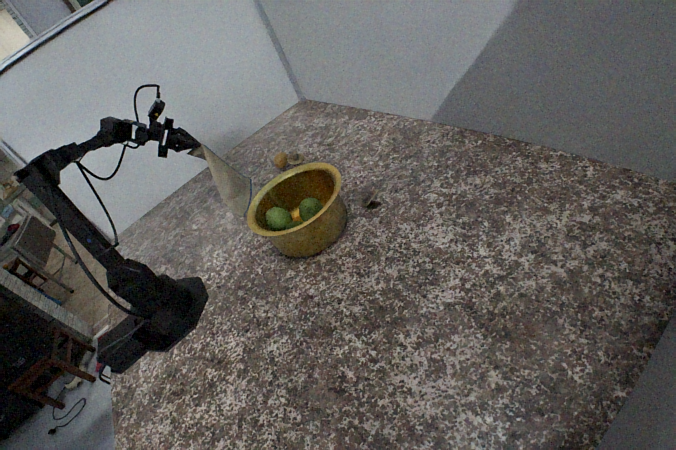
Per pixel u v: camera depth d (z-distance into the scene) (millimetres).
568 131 561
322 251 683
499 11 518
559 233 483
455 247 552
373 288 563
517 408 349
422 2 633
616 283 391
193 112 1203
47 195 518
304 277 651
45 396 1719
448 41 651
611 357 337
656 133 426
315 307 586
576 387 335
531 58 530
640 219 433
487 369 396
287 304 618
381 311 524
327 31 962
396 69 840
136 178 1181
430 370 426
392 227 649
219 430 484
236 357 576
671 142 413
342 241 680
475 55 621
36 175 495
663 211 422
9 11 1265
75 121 989
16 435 1783
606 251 427
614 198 478
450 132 799
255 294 673
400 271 565
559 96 532
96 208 1138
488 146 701
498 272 484
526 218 530
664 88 380
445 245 564
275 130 1297
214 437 478
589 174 532
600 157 537
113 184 1141
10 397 1683
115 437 547
